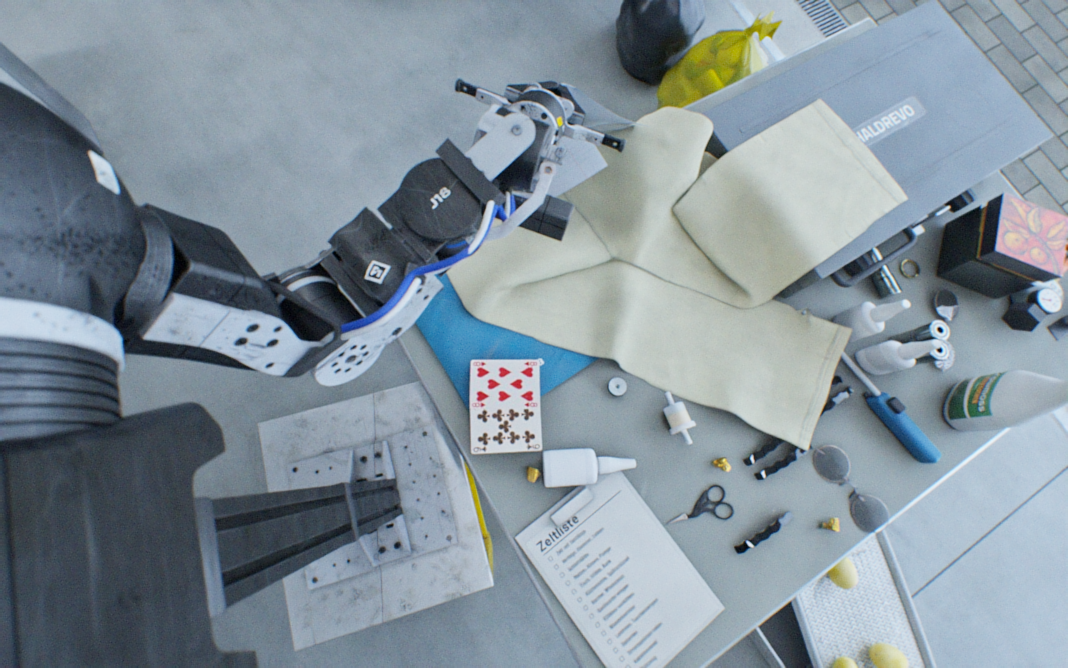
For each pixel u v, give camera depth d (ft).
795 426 2.268
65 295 0.637
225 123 4.911
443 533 2.726
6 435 0.529
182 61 5.030
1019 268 2.316
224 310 0.934
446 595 2.684
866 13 6.051
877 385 2.402
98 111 4.816
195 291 0.883
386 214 1.248
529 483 2.141
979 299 2.570
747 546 2.125
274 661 3.862
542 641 4.071
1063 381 1.968
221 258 0.936
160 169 4.734
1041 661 4.405
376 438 2.844
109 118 4.809
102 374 0.655
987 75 2.512
